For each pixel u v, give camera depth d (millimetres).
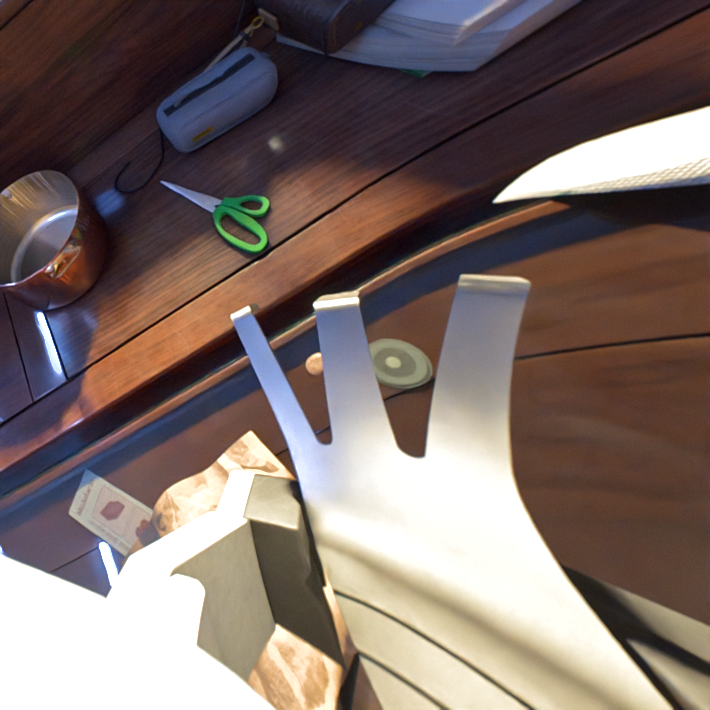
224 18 729
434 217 480
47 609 50
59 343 661
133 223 694
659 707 58
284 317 578
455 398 65
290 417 79
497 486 62
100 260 658
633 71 465
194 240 613
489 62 518
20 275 786
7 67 654
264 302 516
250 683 223
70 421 586
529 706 61
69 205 780
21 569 58
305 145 586
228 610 66
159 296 601
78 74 708
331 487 71
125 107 793
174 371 556
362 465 69
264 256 544
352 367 74
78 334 649
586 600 61
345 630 222
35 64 667
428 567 64
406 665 65
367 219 494
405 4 536
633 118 446
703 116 280
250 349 88
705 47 458
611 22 493
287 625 70
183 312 568
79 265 620
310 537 76
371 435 70
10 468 610
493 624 62
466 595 62
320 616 67
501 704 62
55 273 561
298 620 69
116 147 808
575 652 60
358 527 68
